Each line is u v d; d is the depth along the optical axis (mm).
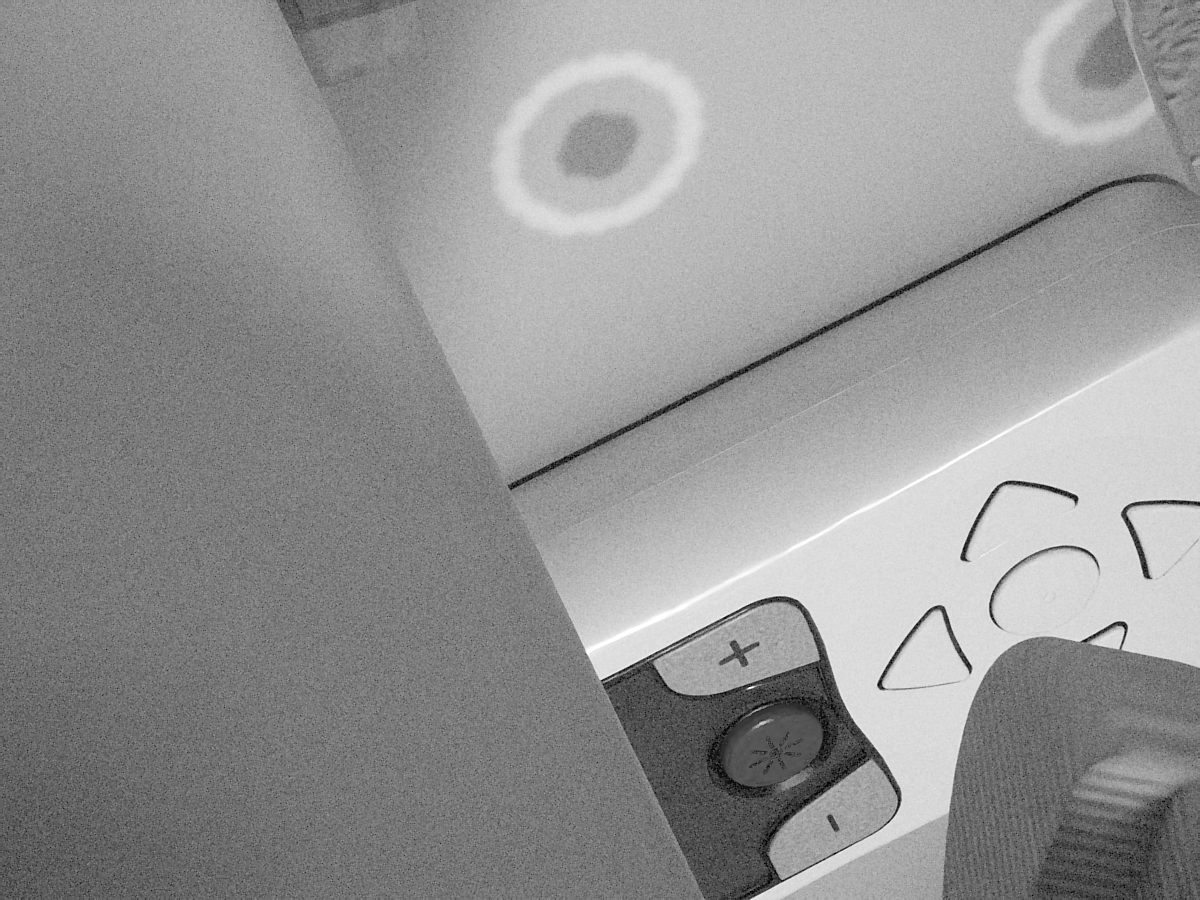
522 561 75
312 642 72
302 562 74
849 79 248
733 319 261
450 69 234
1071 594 268
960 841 72
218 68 89
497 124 239
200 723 70
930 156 256
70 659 72
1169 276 253
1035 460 254
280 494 76
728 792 269
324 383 79
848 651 262
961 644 268
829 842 278
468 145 240
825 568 254
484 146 240
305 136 87
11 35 90
